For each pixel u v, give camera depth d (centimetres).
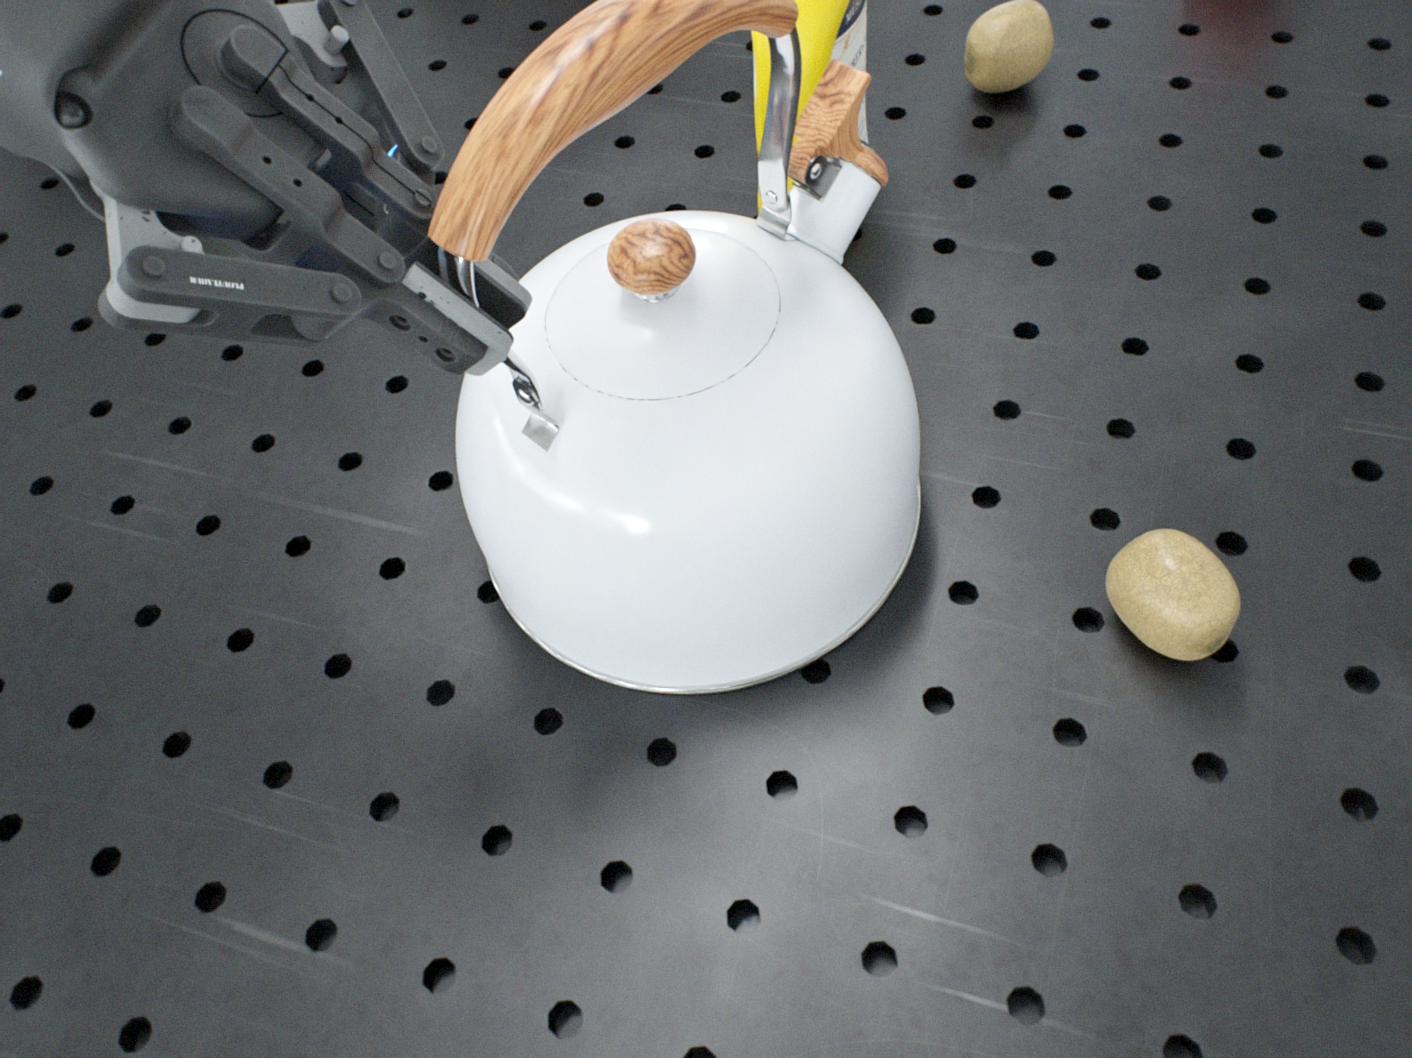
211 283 28.6
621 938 41.7
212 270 28.7
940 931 40.5
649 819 44.0
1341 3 66.9
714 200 63.7
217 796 46.8
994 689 45.4
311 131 31.6
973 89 66.5
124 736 48.8
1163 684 44.7
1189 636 42.3
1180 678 44.8
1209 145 61.5
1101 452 51.2
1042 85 65.9
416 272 32.8
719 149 66.2
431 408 57.4
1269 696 44.0
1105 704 44.5
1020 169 62.2
